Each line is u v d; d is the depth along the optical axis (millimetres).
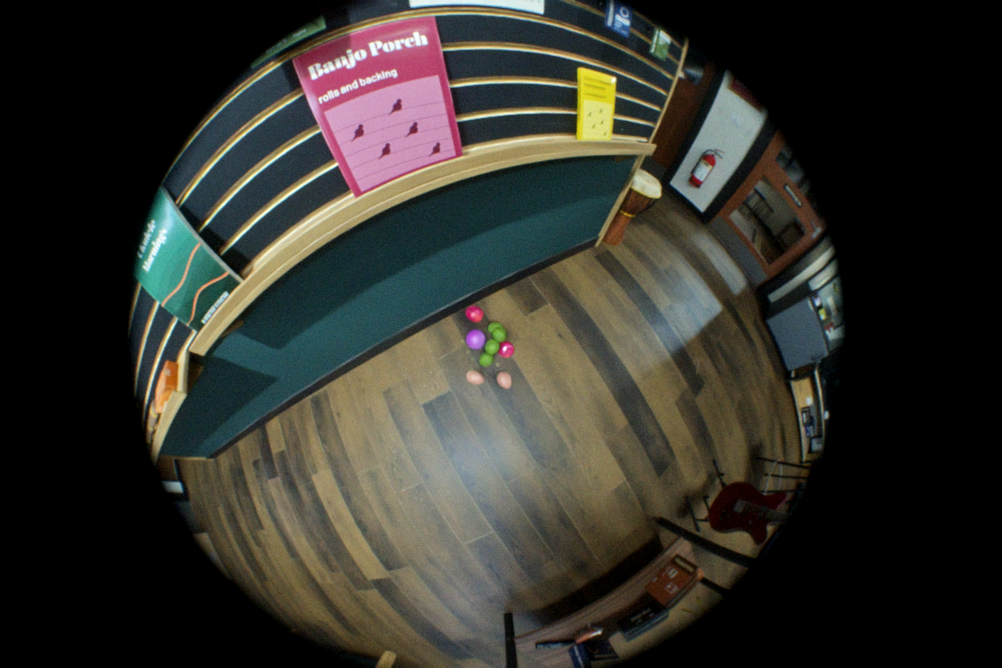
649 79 231
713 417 746
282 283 383
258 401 645
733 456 626
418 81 178
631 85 262
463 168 320
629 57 171
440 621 419
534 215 703
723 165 811
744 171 638
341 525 632
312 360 702
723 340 910
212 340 230
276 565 409
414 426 835
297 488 683
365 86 150
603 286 1065
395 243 518
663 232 1264
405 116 220
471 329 993
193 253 131
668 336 943
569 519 657
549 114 337
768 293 920
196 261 143
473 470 763
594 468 737
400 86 174
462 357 945
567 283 1075
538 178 548
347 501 688
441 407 865
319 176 250
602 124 355
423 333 993
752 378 785
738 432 676
